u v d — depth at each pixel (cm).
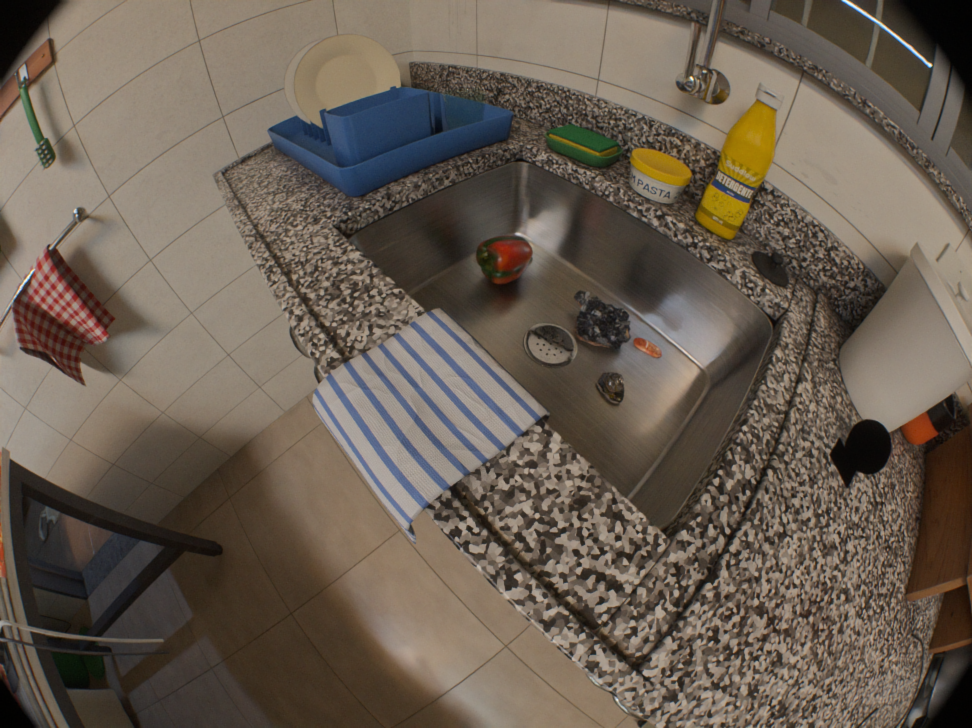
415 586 92.0
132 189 38.3
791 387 25.8
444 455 22.0
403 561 95.8
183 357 73.7
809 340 28.2
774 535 19.1
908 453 20.3
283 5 32.9
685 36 25.4
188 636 72.4
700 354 46.8
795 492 20.6
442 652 81.5
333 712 67.7
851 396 24.6
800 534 18.7
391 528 101.0
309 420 119.3
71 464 50.6
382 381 25.0
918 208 13.0
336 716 67.0
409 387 25.1
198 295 67.8
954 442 13.2
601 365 47.8
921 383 14.2
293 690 70.0
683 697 13.9
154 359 65.9
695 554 19.2
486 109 48.9
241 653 73.9
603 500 21.6
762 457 22.5
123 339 55.0
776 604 16.2
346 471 110.1
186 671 64.1
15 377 26.6
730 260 35.1
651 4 23.4
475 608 88.8
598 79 40.7
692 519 20.5
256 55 38.9
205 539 86.1
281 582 89.4
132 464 73.1
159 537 63.4
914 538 14.6
